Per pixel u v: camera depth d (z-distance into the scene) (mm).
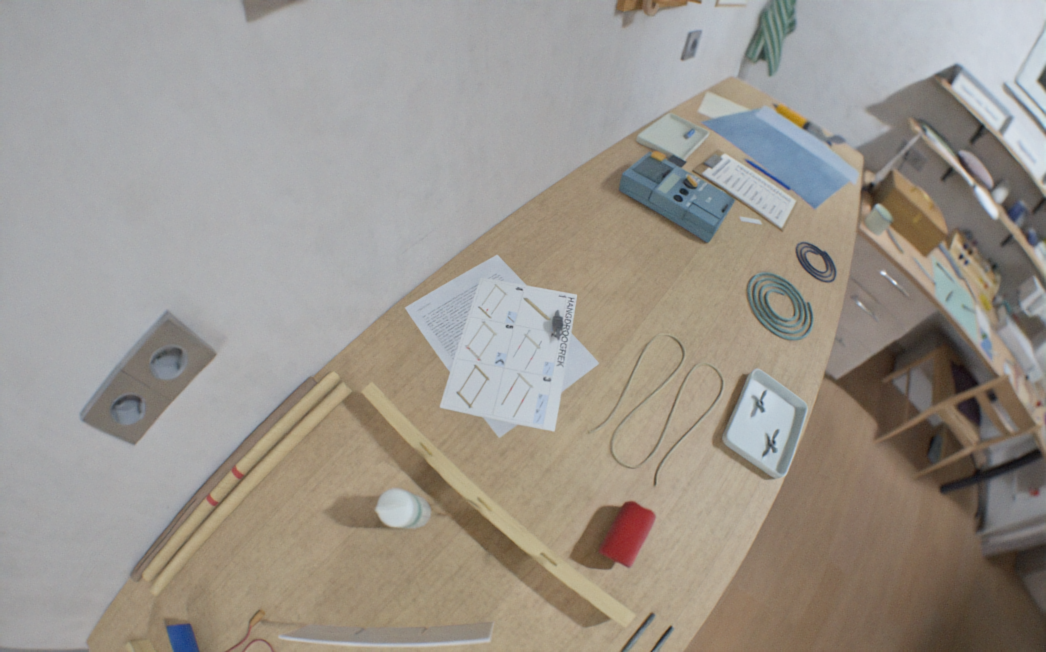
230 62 172
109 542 246
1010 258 792
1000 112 476
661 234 634
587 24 437
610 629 346
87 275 157
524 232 616
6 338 96
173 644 233
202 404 330
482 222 590
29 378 125
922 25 591
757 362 520
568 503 418
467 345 509
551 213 641
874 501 1223
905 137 974
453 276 565
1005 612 708
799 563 1119
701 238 629
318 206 332
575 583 337
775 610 1034
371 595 350
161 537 319
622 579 376
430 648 326
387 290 507
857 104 1059
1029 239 604
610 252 604
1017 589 754
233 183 240
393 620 338
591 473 436
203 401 329
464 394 475
